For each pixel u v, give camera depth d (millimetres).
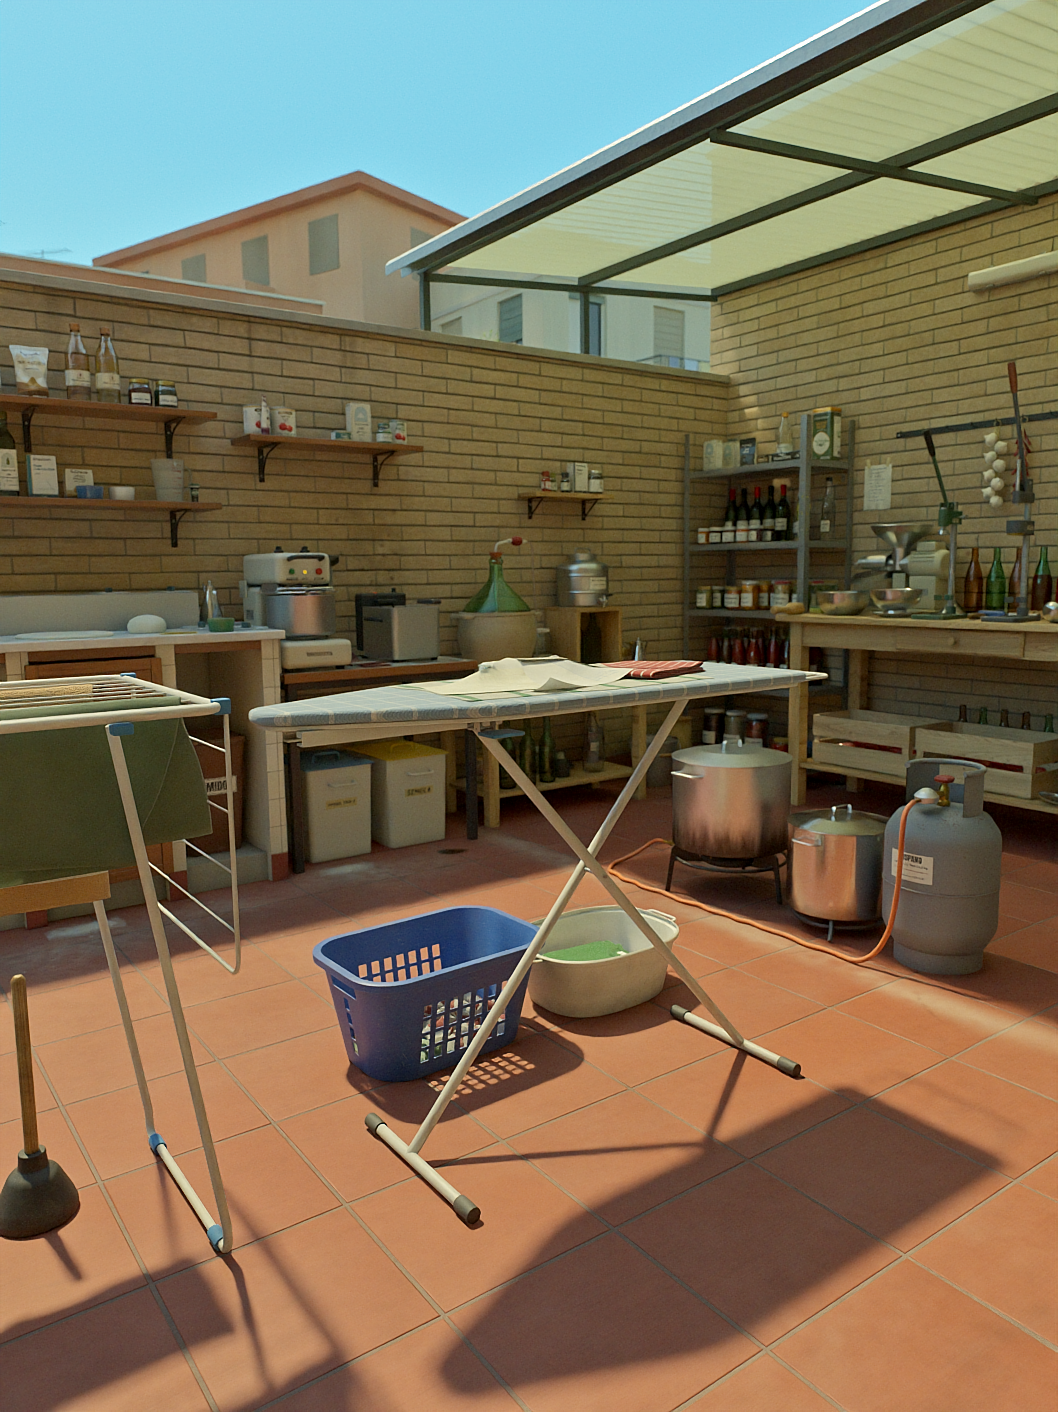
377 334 4302
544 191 3505
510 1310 1506
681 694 1875
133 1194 1800
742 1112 2047
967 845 2643
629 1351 1424
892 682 4863
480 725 1711
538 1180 1826
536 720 4996
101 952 2963
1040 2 2548
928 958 2735
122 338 3712
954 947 2690
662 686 1854
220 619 3418
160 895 3432
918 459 4651
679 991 2638
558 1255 1627
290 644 3607
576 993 2463
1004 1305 1504
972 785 2679
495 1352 1425
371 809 4145
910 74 2899
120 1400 1350
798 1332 1456
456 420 4567
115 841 1478
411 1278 1579
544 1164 1876
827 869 2966
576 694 1751
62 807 1446
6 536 3557
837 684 5124
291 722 1570
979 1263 1595
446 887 3535
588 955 2663
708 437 5495
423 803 4093
